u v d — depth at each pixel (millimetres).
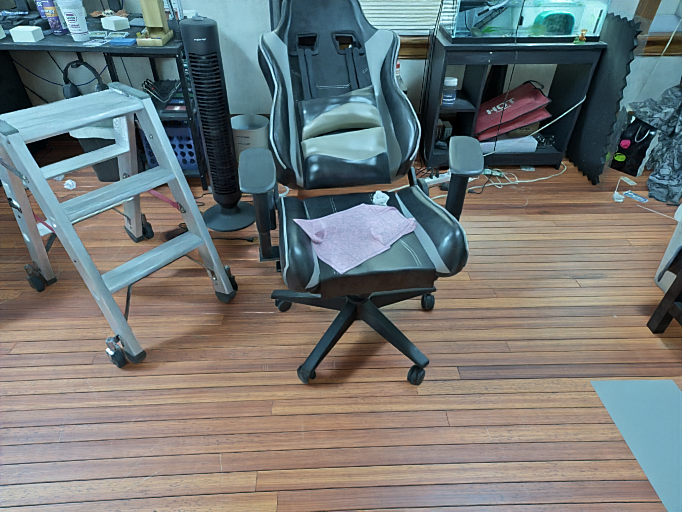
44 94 2828
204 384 1505
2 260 2006
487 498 1233
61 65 2730
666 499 1246
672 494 1256
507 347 1652
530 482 1272
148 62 2736
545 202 2474
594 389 1517
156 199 2436
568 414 1440
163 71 2770
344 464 1298
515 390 1506
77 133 2350
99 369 1549
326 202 1547
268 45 1644
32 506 1207
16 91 2639
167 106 2359
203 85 1843
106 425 1387
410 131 1570
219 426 1386
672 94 2769
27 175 1273
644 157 2636
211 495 1227
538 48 2333
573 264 2046
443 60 2362
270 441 1349
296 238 1239
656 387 1529
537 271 2002
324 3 1814
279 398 1466
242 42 2689
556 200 2493
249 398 1465
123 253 2059
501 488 1254
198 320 1735
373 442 1351
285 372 1547
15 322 1717
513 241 2180
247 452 1322
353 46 1849
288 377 1531
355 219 1465
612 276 1983
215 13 2592
